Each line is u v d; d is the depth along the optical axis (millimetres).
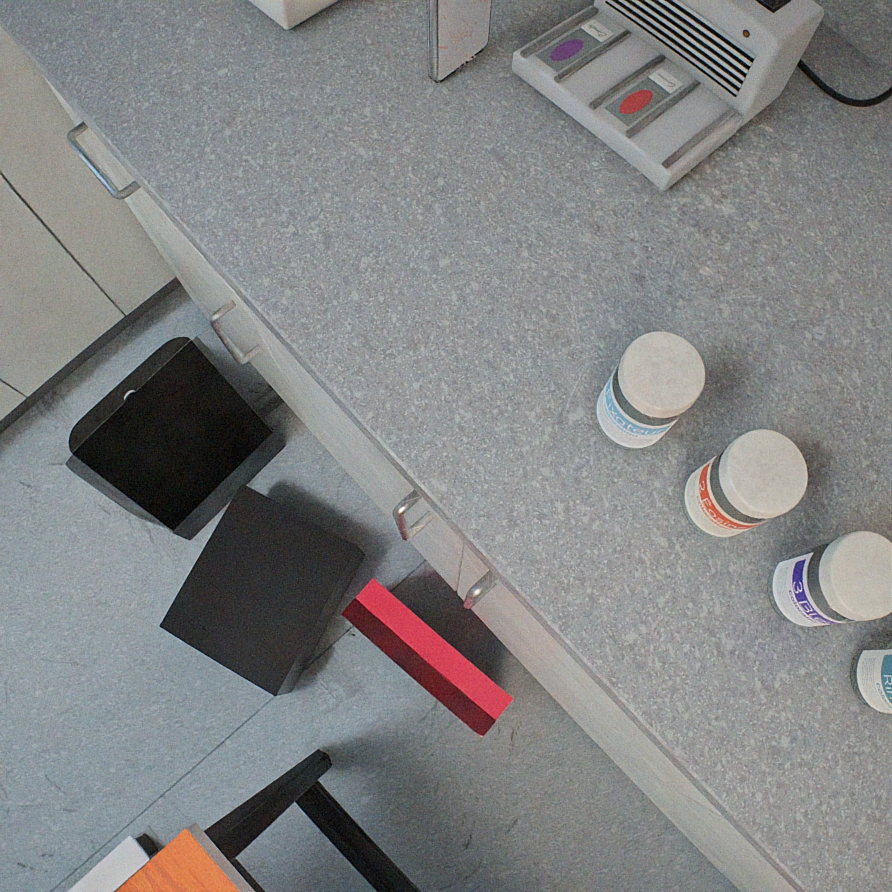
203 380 1150
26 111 869
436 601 1321
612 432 452
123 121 560
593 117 530
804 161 554
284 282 510
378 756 1233
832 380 491
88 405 1434
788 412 483
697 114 529
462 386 486
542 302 507
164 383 1099
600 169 545
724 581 446
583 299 508
